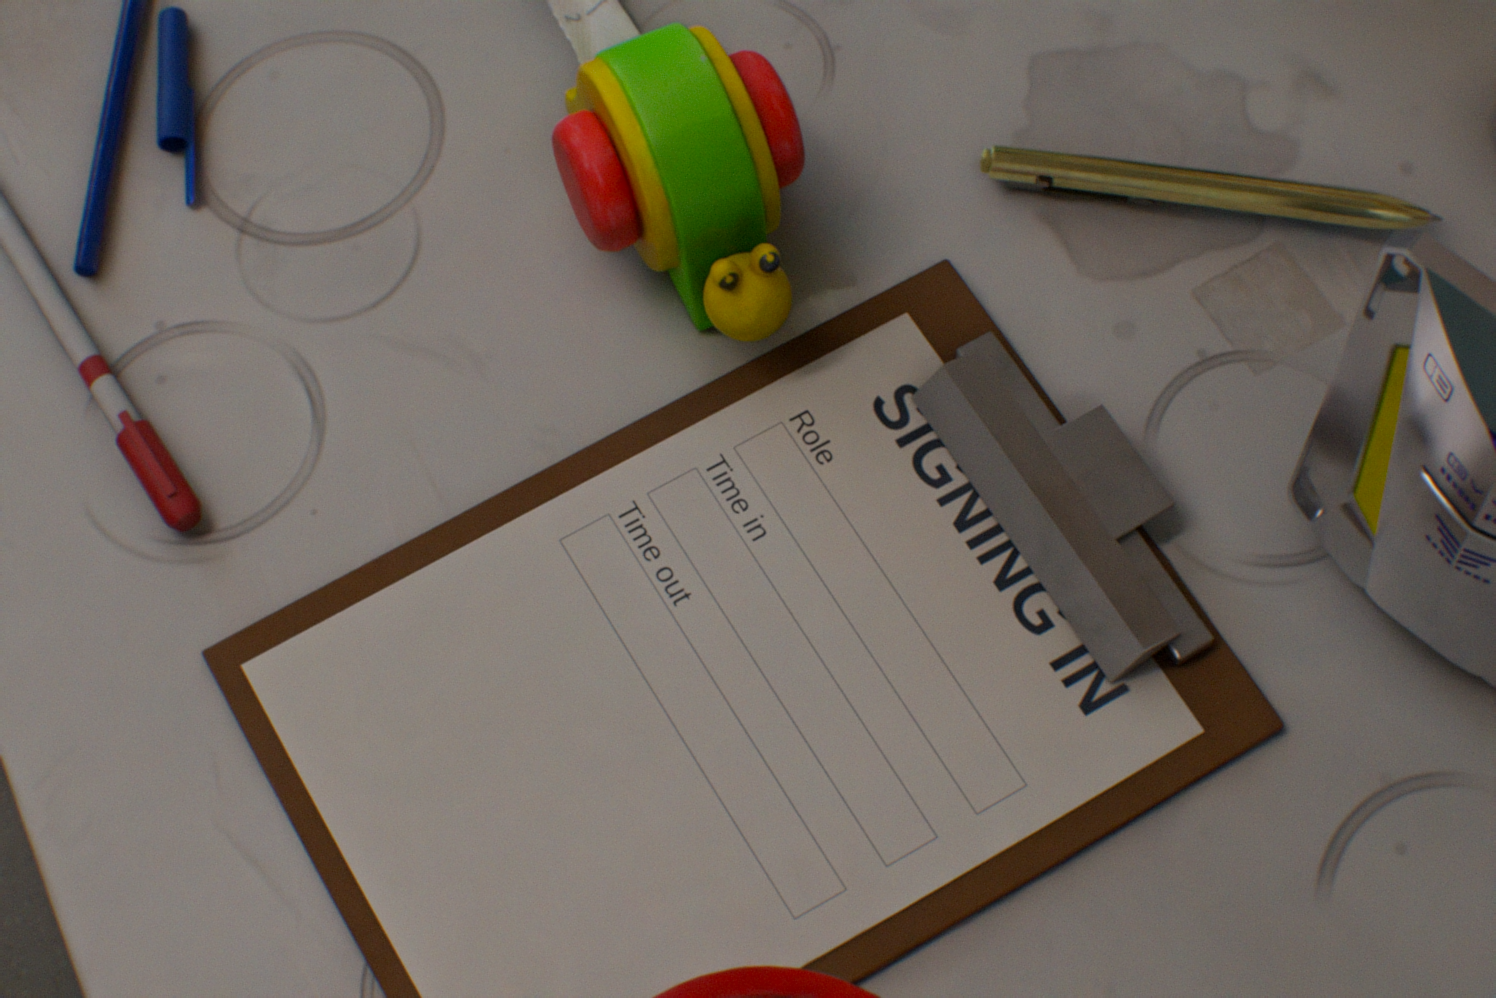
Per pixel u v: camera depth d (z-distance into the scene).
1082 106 0.770
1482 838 0.662
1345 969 0.648
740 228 0.712
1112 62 0.777
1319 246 0.746
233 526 0.714
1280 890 0.658
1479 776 0.670
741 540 0.704
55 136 0.777
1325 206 0.737
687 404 0.724
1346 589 0.696
